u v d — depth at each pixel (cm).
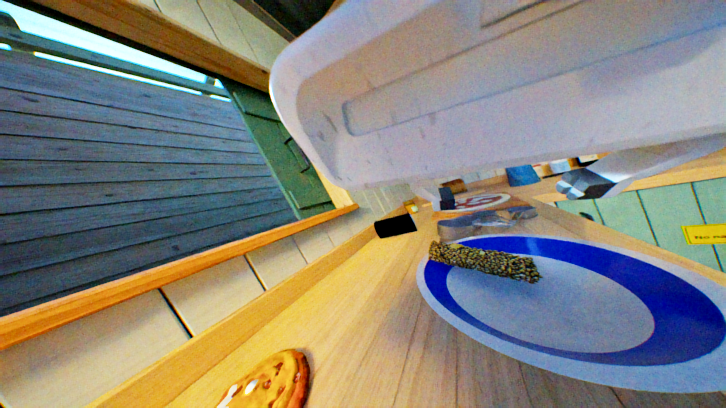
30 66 59.8
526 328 13.0
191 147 87.5
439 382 12.8
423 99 5.2
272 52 56.7
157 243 67.3
